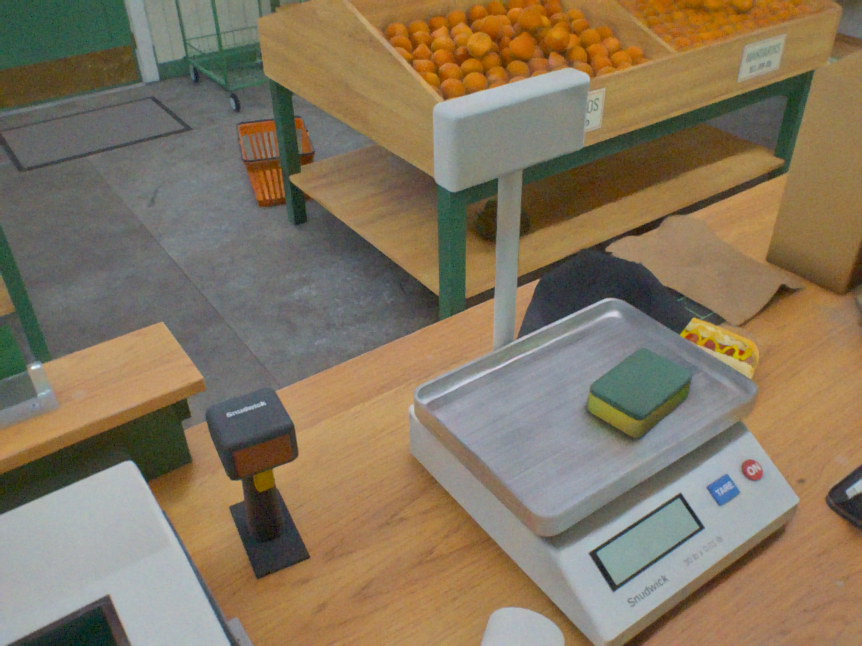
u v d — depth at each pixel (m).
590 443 0.783
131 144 3.979
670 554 0.744
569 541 0.723
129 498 0.616
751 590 0.770
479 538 0.826
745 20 2.757
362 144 3.929
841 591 0.767
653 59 2.521
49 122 4.231
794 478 0.884
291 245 3.146
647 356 0.840
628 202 2.908
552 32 2.401
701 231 1.283
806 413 0.969
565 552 0.717
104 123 4.204
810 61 2.873
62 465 0.824
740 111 4.176
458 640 0.733
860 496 0.819
